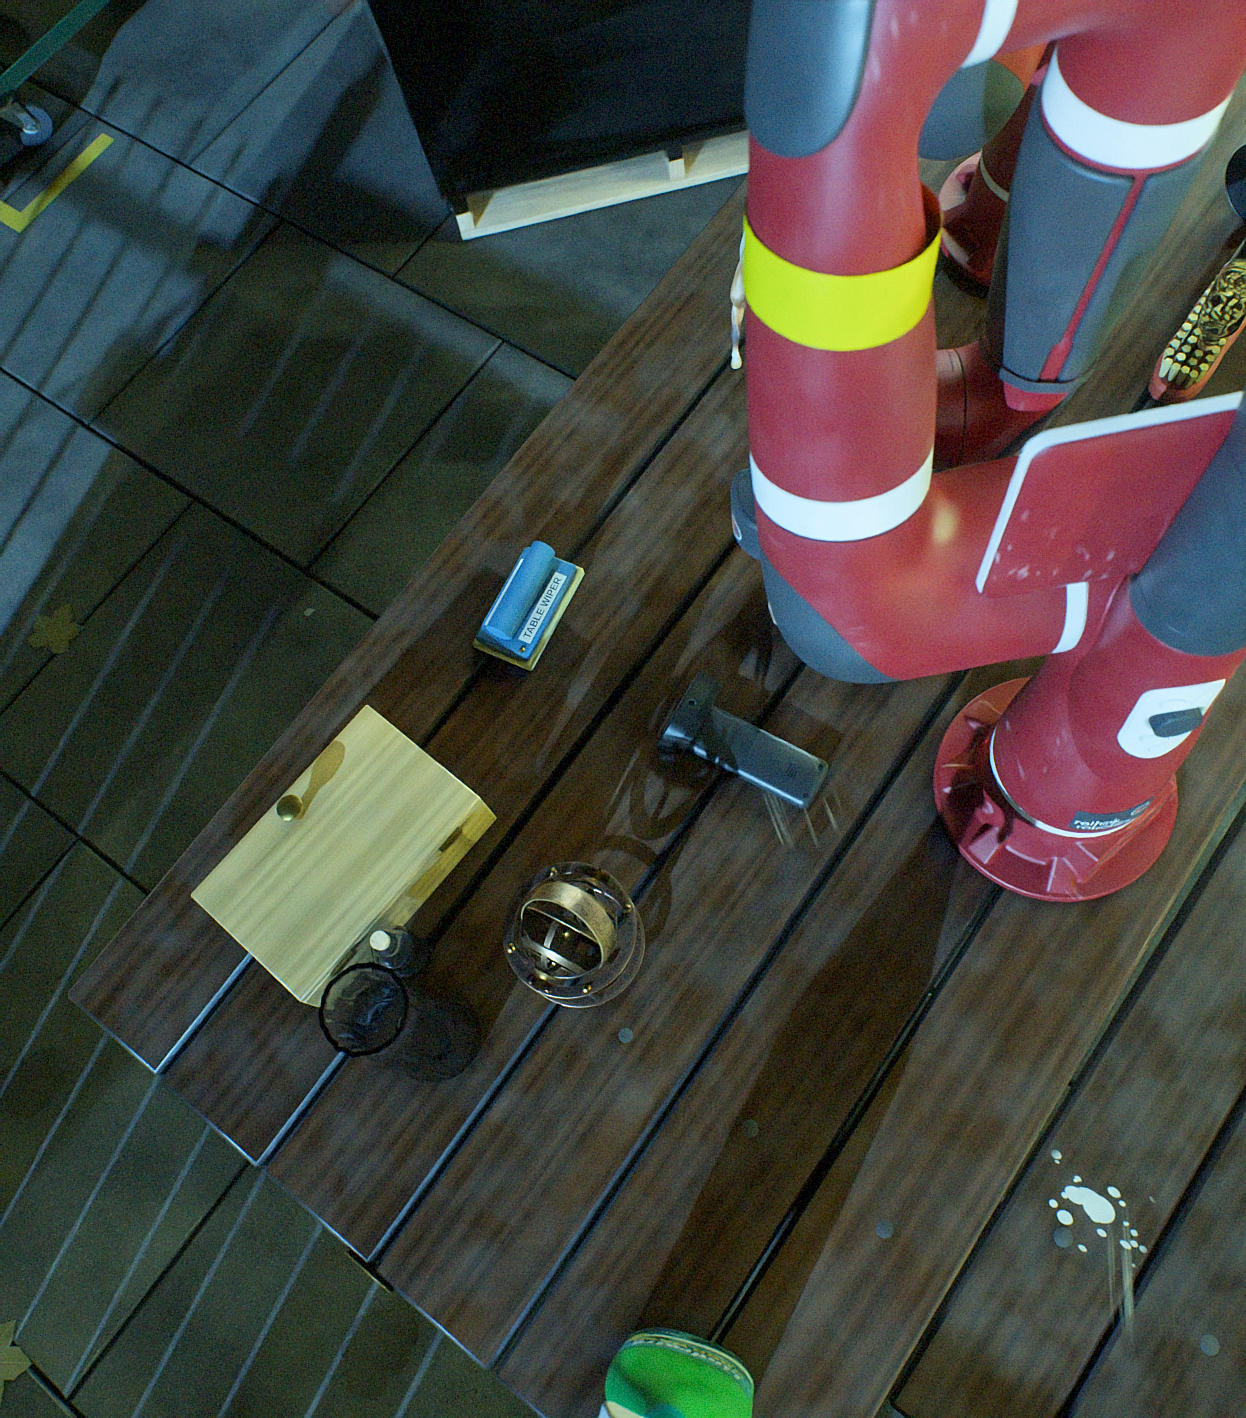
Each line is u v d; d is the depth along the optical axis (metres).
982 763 1.005
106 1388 1.657
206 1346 1.662
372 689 1.160
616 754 1.106
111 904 1.920
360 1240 0.976
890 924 1.020
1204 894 1.297
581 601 1.169
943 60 0.458
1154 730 0.750
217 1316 1.674
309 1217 1.709
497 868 1.079
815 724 1.094
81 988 1.083
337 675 1.170
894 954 1.010
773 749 1.071
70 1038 1.847
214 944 1.084
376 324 2.294
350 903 1.009
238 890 1.025
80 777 2.011
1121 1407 1.133
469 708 1.141
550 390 2.191
